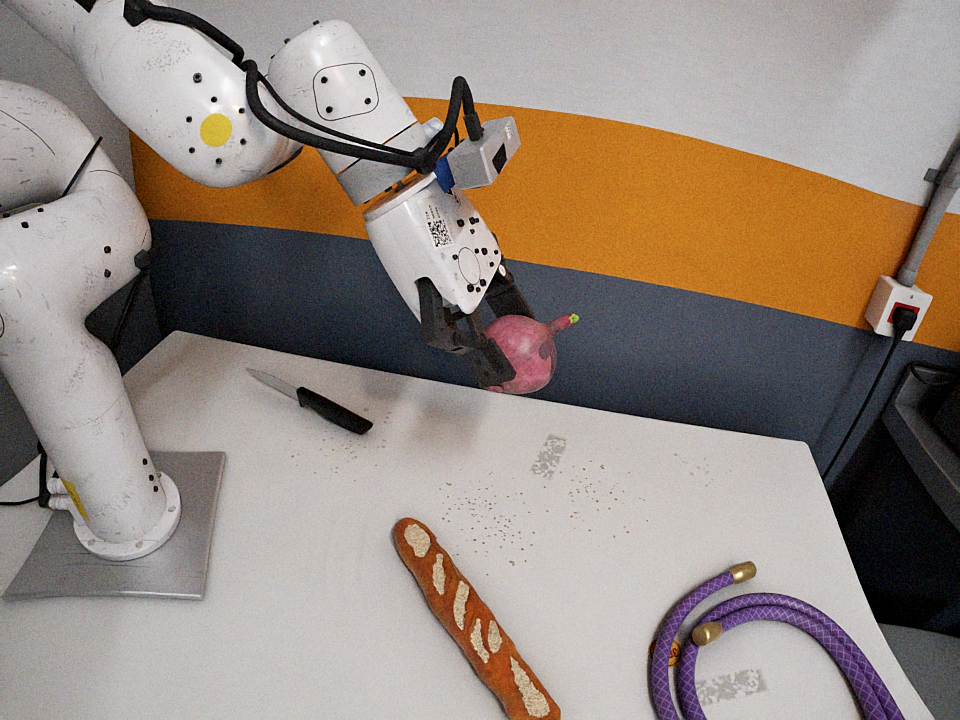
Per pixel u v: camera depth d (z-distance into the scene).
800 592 0.449
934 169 0.514
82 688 0.311
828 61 0.487
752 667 0.380
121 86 0.250
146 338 0.854
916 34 0.454
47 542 0.398
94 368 0.339
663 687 0.357
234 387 0.664
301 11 0.569
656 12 0.507
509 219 0.678
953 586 0.896
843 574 0.465
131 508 0.403
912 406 0.674
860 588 0.449
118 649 0.339
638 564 0.488
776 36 0.488
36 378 0.302
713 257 0.650
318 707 0.336
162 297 0.851
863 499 0.732
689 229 0.638
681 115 0.567
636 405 0.790
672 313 0.703
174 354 0.711
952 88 0.471
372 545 0.485
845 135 0.526
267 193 0.714
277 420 0.621
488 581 0.463
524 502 0.551
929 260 0.574
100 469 0.365
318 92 0.323
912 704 0.351
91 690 0.310
